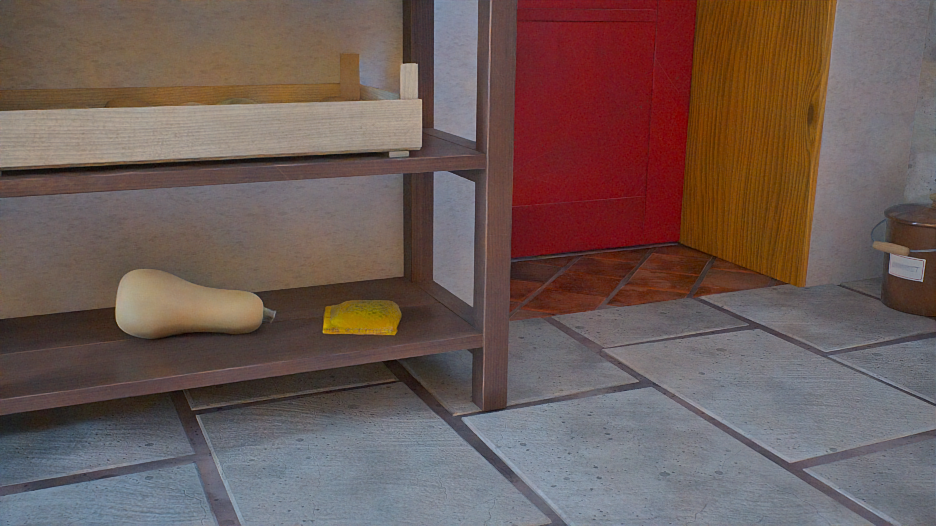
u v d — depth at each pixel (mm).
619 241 2541
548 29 2311
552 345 1833
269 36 1601
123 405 1540
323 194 1707
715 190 2467
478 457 1372
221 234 1650
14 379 1289
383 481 1302
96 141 1210
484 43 1389
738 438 1457
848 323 1984
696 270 2365
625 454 1389
